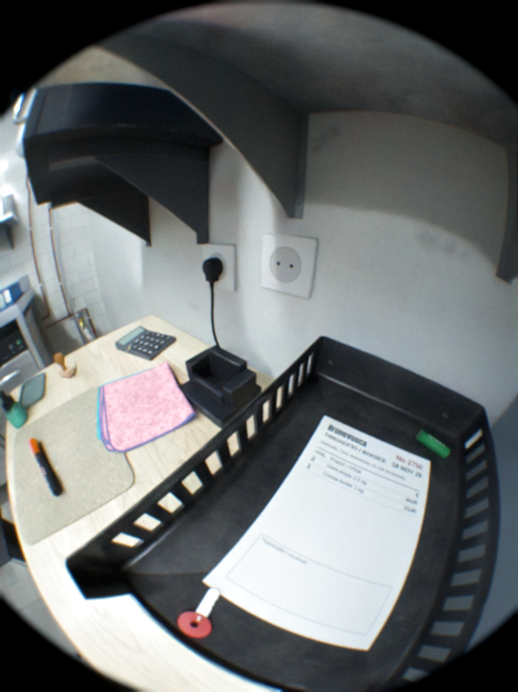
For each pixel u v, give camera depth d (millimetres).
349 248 204
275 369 375
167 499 185
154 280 513
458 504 108
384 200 151
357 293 225
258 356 387
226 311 383
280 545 112
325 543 111
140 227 391
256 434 189
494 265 103
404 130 85
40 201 150
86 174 164
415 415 219
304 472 168
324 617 55
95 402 283
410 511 122
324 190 182
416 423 212
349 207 178
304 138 148
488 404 155
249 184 227
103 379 339
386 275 193
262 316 335
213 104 66
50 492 128
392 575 75
